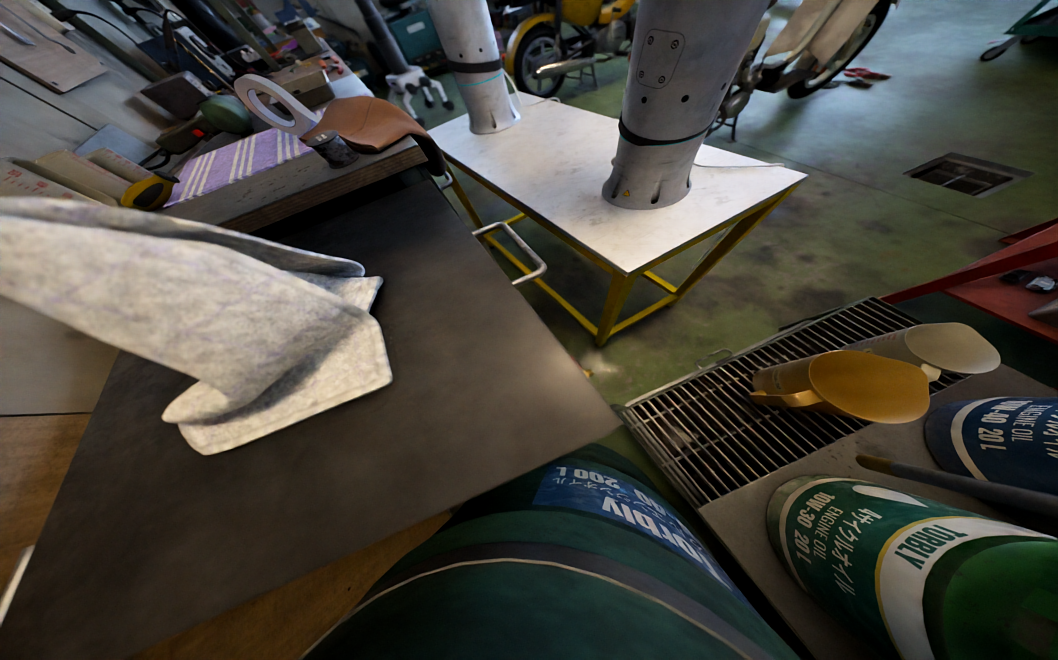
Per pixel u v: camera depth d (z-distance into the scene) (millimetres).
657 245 397
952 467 442
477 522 313
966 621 226
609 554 246
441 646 154
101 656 158
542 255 1290
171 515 195
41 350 314
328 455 197
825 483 431
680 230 403
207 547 179
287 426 215
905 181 1114
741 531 464
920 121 1279
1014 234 883
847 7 1086
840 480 432
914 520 309
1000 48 1359
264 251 202
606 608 182
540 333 217
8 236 114
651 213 434
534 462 168
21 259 117
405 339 240
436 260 289
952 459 440
